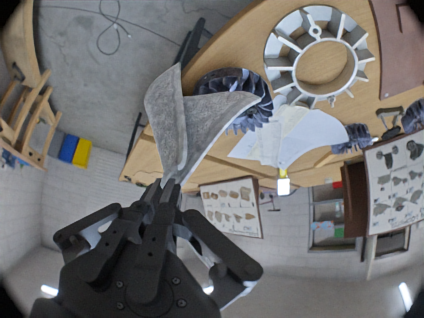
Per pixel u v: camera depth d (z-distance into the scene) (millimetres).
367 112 167
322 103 187
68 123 1576
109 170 2640
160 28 629
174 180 126
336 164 468
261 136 312
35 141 1093
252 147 373
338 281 1232
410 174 138
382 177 236
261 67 150
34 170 1145
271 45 115
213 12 547
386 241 1277
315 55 114
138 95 1229
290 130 276
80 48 578
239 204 714
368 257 816
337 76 129
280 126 267
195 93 177
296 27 87
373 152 265
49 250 1125
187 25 629
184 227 81
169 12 530
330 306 740
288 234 2464
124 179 1102
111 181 2626
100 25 479
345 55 95
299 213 2438
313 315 728
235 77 149
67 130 1790
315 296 1134
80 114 1408
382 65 68
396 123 149
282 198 2843
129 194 2826
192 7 512
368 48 66
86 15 352
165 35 685
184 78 175
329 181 680
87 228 59
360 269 1012
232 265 53
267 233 2848
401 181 170
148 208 92
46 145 1060
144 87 1135
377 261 802
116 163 2773
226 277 52
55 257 1083
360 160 406
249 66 151
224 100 137
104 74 909
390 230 175
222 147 385
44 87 750
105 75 922
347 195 410
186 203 3687
